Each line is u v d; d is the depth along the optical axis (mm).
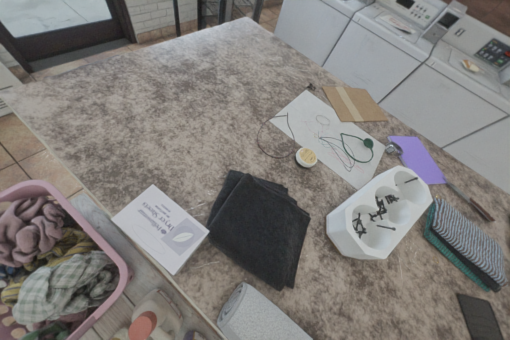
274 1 3339
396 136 779
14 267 546
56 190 584
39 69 1593
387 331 425
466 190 728
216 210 451
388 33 1386
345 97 841
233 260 406
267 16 3111
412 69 1427
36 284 425
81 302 483
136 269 725
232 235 412
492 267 516
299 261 455
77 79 564
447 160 795
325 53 1748
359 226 515
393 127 822
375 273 484
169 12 2074
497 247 560
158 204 379
